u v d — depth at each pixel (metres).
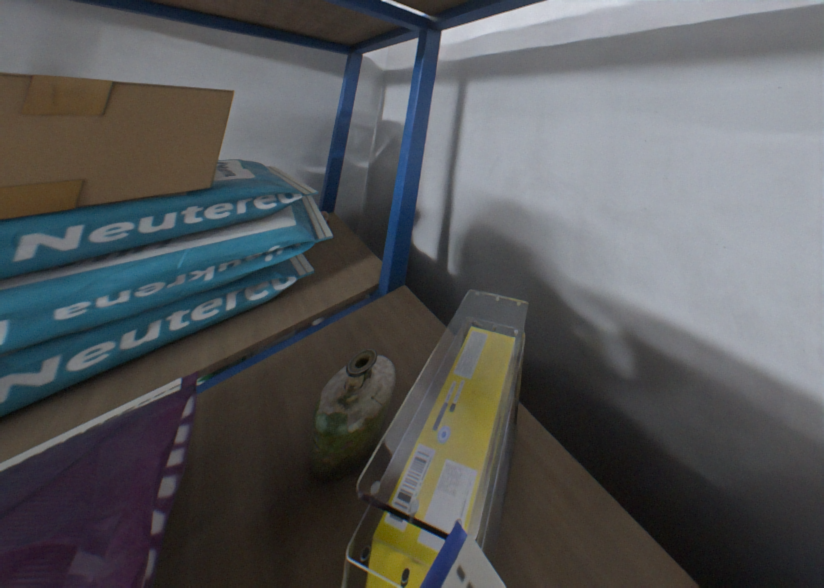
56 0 0.526
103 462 0.187
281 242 0.429
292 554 0.206
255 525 0.219
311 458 0.248
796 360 0.263
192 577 0.193
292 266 0.508
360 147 0.996
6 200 0.276
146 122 0.350
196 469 0.249
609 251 0.394
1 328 0.265
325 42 0.828
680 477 0.305
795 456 0.254
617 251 0.387
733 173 0.317
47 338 0.287
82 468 0.183
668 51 0.385
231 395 0.313
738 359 0.289
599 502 0.243
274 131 0.796
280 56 0.804
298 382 0.332
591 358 0.387
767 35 0.316
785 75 0.301
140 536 0.161
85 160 0.314
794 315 0.268
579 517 0.234
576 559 0.211
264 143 0.779
